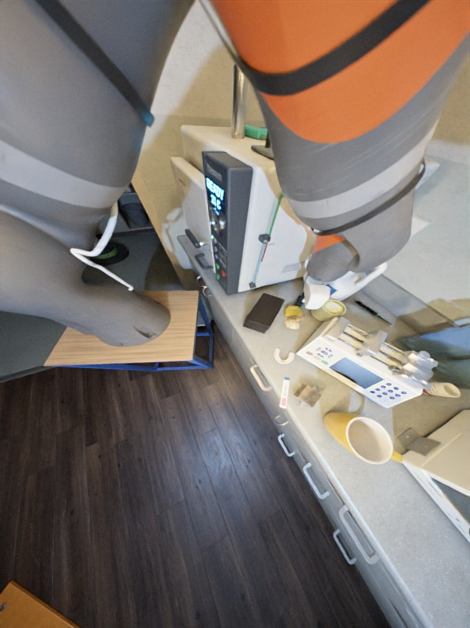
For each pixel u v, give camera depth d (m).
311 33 0.058
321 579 0.746
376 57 0.066
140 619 0.659
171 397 1.123
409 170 0.151
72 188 0.124
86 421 1.012
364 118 0.091
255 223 0.319
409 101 0.089
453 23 0.064
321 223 0.210
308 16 0.055
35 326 1.344
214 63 0.400
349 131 0.098
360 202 0.169
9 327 1.323
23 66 0.074
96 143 0.106
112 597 0.682
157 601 0.685
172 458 0.944
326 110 0.084
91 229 0.219
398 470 0.348
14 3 0.066
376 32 0.058
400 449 0.369
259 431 1.049
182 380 1.191
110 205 0.164
